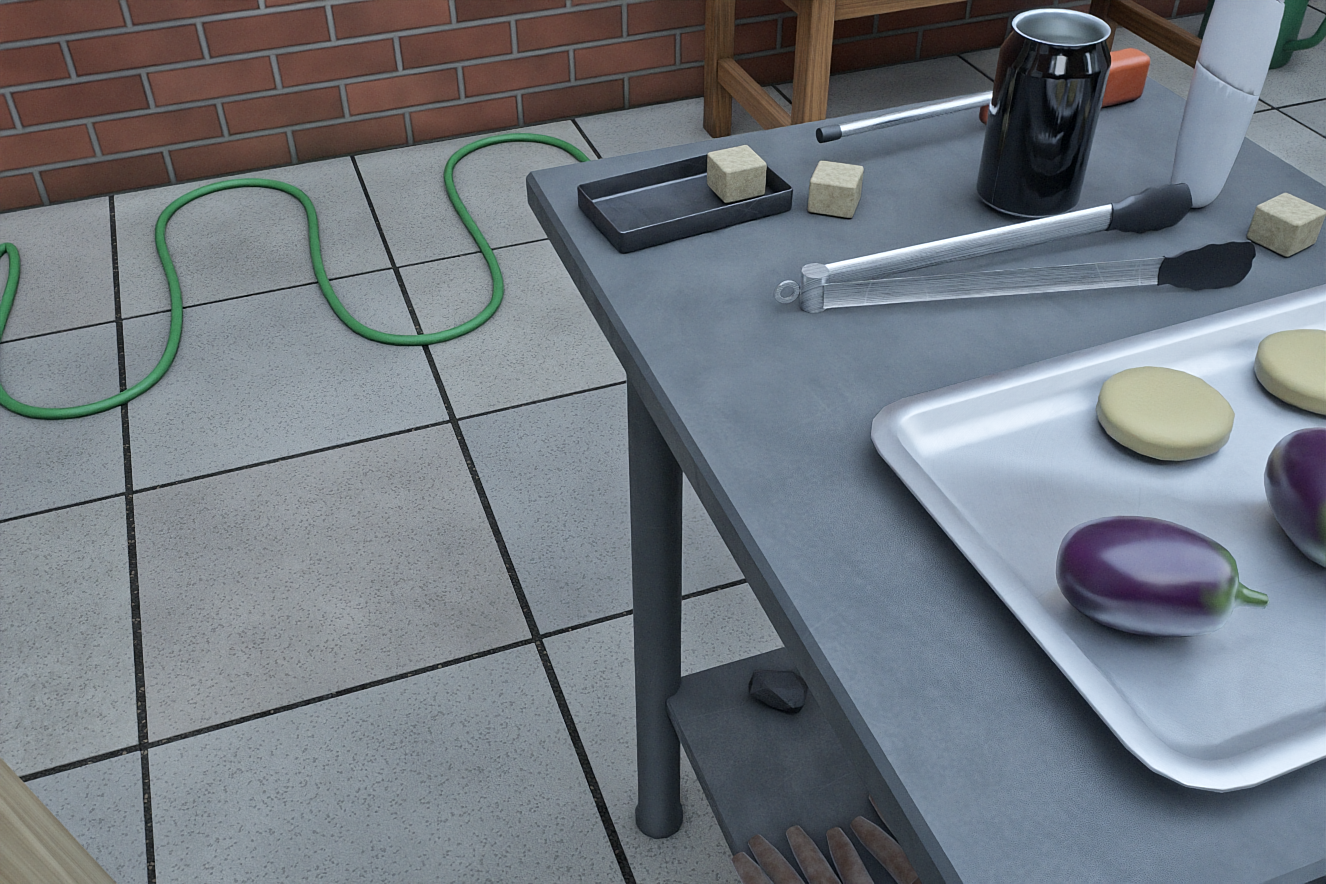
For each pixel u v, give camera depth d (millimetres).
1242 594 514
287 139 2379
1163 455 614
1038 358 692
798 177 855
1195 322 686
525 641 1483
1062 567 529
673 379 681
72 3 2110
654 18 2485
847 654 531
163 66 2222
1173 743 492
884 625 544
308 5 2243
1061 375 653
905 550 579
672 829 1273
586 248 787
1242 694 512
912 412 628
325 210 2273
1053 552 576
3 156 2221
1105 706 487
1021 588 535
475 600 1532
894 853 995
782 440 641
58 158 2256
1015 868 454
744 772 1079
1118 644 533
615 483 1695
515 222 2234
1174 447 610
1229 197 828
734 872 1246
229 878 1248
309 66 2310
